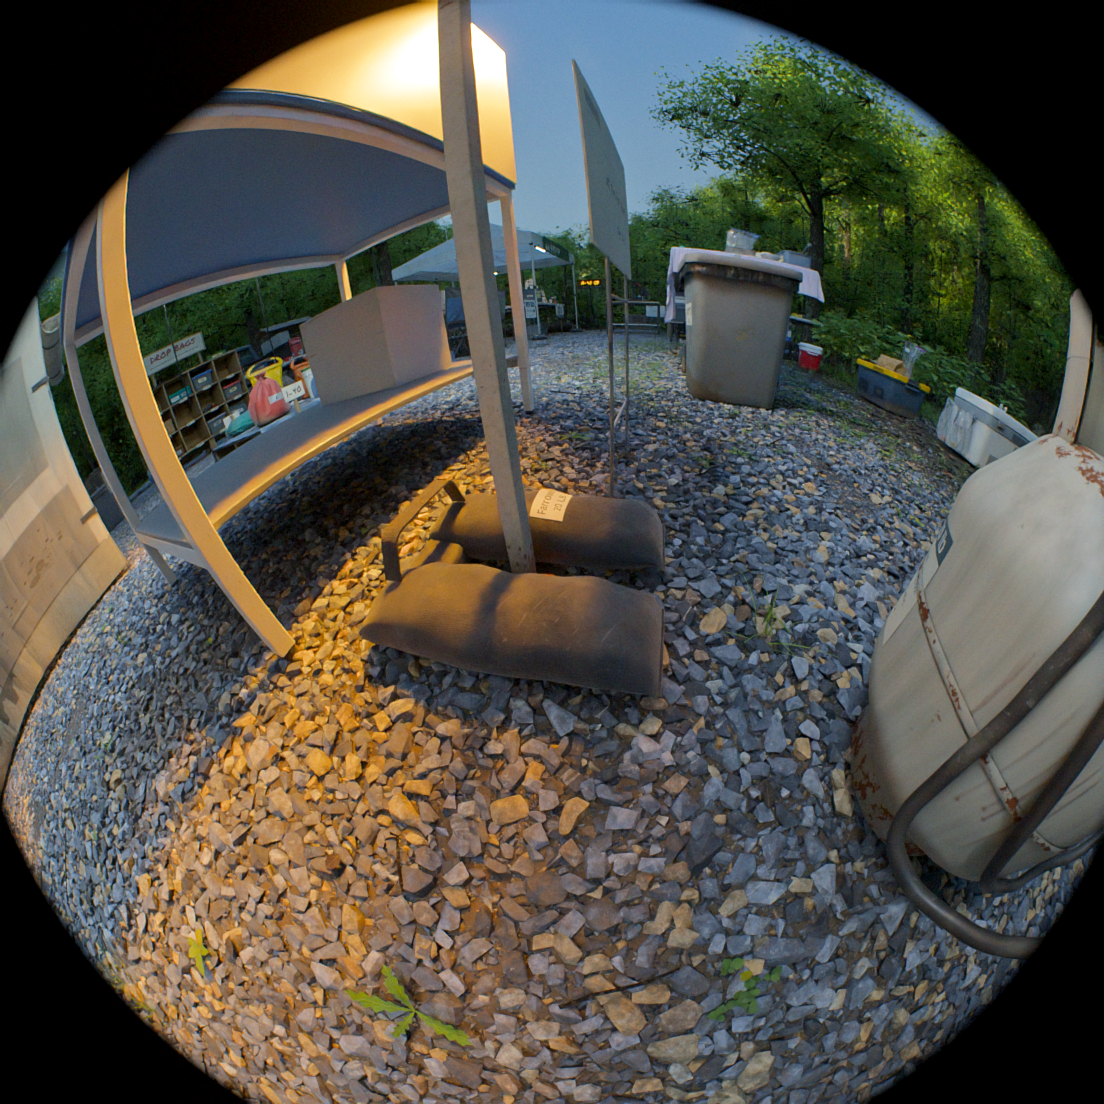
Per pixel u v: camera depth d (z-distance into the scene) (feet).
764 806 0.781
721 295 2.950
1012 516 0.240
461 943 0.583
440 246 15.045
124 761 0.746
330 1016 0.301
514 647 1.044
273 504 2.837
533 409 3.767
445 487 1.562
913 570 1.444
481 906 0.659
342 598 1.582
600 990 0.471
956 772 0.267
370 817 0.848
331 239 1.989
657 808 0.848
